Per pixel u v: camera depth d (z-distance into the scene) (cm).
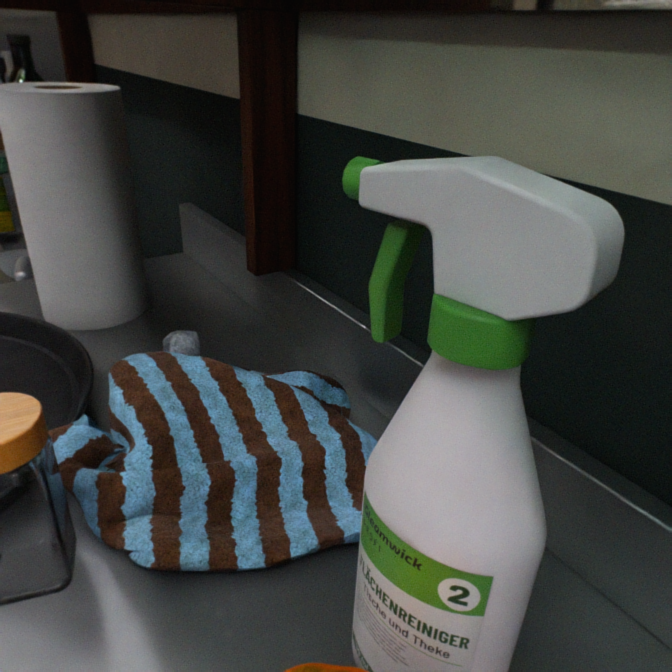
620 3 24.9
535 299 16.2
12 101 48.0
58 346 52.7
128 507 33.3
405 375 43.4
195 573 32.8
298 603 31.4
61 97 48.1
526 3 28.6
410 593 22.1
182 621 30.1
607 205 15.9
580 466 32.1
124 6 77.9
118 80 92.3
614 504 30.5
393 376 44.7
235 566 32.0
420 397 20.5
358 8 39.0
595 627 30.9
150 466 35.4
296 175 53.4
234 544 32.8
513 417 19.0
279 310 58.8
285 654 28.7
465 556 19.9
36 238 54.0
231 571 32.3
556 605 32.0
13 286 67.0
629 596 31.2
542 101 30.5
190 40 65.6
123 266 57.6
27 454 27.1
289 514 36.2
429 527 20.4
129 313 60.1
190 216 74.0
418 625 22.5
